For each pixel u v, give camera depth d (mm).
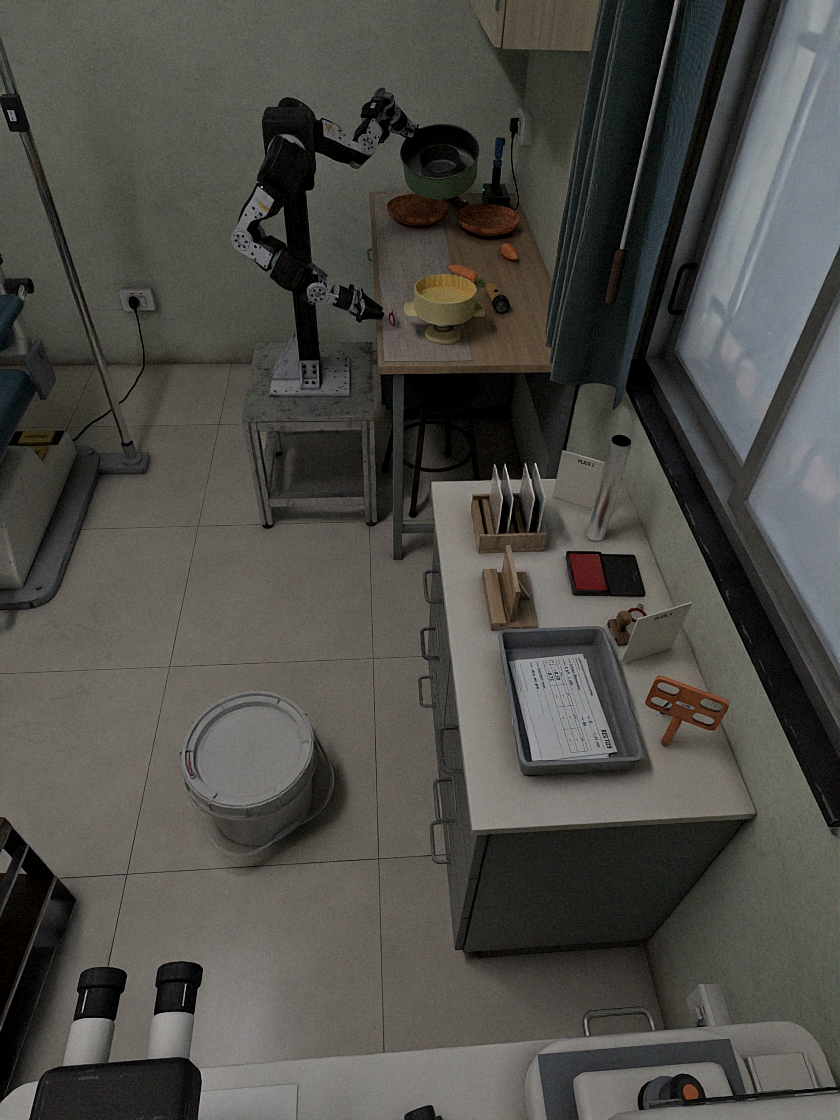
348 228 2909
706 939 1348
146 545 2499
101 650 2191
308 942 1654
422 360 1951
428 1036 1537
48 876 1578
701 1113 527
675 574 1436
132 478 2737
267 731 1753
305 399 2309
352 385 2372
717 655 1270
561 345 1574
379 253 2396
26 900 1543
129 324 3132
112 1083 548
